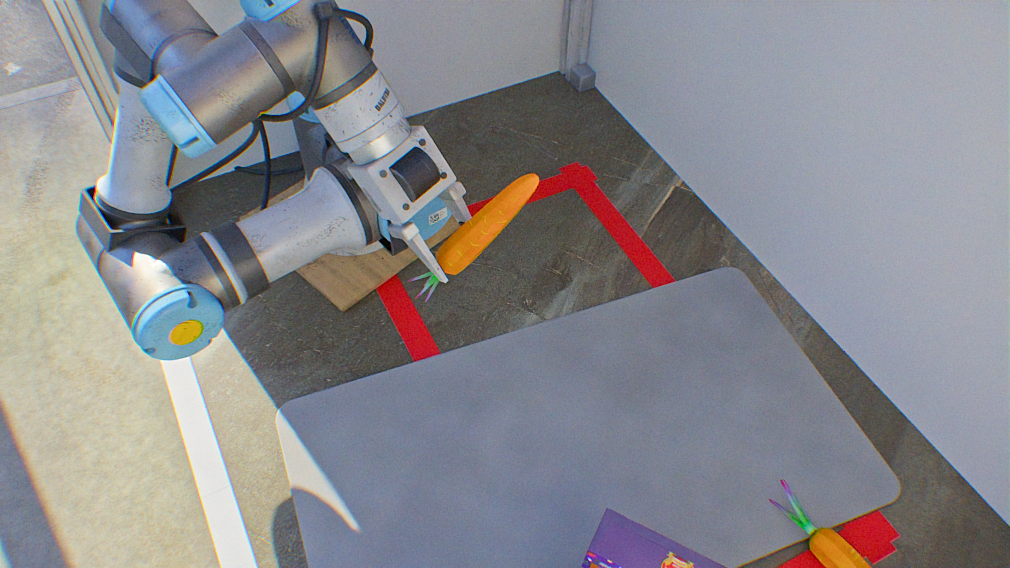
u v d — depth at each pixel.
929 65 0.656
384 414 0.813
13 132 2.362
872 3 0.685
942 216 0.698
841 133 0.770
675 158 1.048
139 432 1.742
